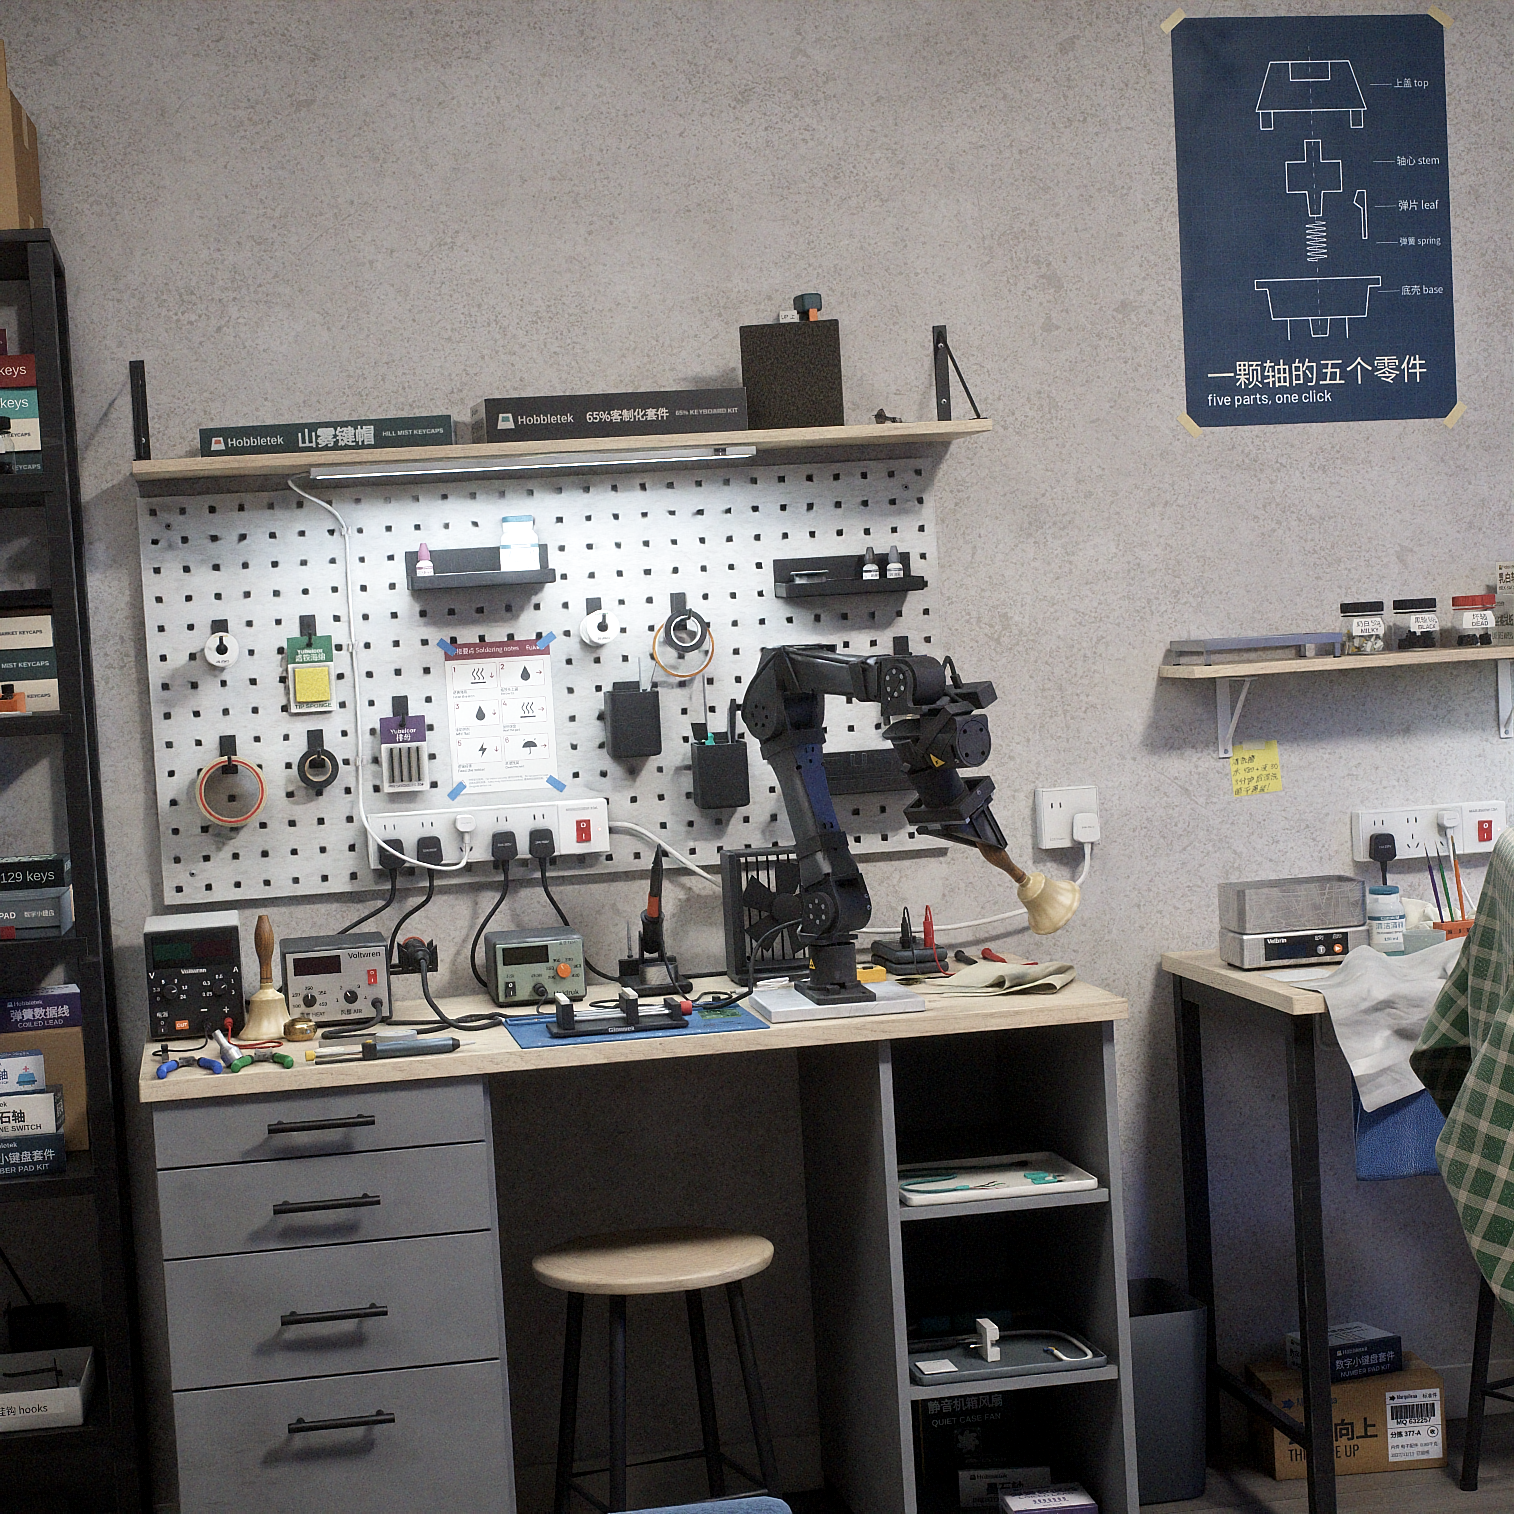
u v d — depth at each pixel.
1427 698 4.496
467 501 4.213
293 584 4.176
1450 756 4.506
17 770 4.142
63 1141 3.815
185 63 4.142
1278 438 4.438
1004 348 4.360
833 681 3.799
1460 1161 2.544
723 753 4.215
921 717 3.682
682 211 4.270
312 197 4.179
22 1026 3.980
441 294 4.216
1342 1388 4.282
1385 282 4.456
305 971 3.975
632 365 4.267
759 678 3.881
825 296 4.311
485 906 4.263
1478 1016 2.949
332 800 4.198
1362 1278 4.517
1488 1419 4.527
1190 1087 4.397
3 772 4.139
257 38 4.157
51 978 4.162
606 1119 4.306
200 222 4.154
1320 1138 4.496
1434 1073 3.083
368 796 4.207
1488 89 4.473
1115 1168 3.847
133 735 4.168
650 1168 4.320
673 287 4.273
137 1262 4.199
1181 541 4.419
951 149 4.334
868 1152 3.888
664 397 4.096
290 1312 3.650
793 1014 3.778
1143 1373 4.185
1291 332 4.434
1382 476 4.469
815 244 4.306
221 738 4.164
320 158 4.179
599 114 4.244
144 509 4.137
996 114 4.344
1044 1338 4.019
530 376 4.242
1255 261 4.420
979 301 4.351
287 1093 3.642
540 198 4.234
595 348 4.257
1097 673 4.405
